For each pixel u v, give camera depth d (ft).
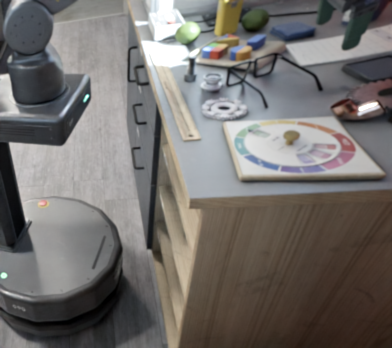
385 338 2.980
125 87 9.242
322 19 2.956
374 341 3.024
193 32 3.923
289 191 2.246
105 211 6.184
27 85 3.199
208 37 4.093
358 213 2.296
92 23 13.187
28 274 4.461
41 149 7.924
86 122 8.382
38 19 2.889
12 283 4.407
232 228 2.507
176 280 3.957
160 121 3.817
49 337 4.714
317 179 2.253
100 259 4.430
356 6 2.537
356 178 2.202
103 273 4.281
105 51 11.133
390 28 3.363
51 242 4.774
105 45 11.475
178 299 3.792
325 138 2.452
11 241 4.764
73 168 7.218
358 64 3.052
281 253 2.585
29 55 3.097
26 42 3.006
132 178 6.673
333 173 2.226
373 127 2.528
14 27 2.943
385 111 2.539
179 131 2.904
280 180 2.326
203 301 3.030
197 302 3.049
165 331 4.498
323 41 3.472
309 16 3.965
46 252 4.664
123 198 6.334
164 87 3.426
